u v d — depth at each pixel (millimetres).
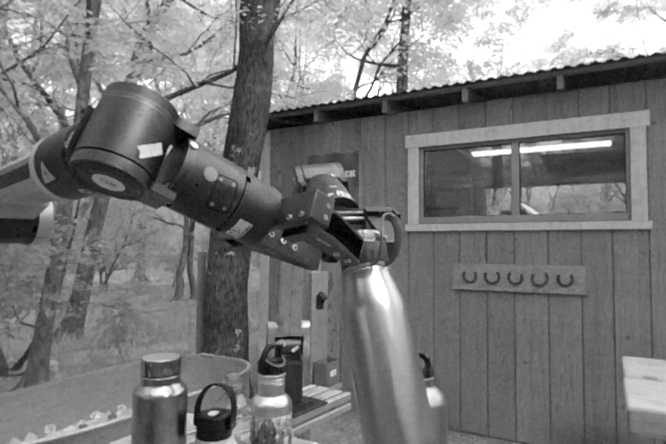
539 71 3165
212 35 8435
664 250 2895
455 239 3492
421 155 3656
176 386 660
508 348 3286
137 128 348
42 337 4223
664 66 3227
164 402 640
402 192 3702
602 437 3001
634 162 2973
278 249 478
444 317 3504
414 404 458
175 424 648
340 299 3912
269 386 805
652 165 2944
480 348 3374
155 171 362
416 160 3642
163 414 639
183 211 387
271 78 3753
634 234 2971
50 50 4702
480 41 14795
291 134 4214
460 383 3440
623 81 3667
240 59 3671
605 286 3031
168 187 368
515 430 3241
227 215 395
